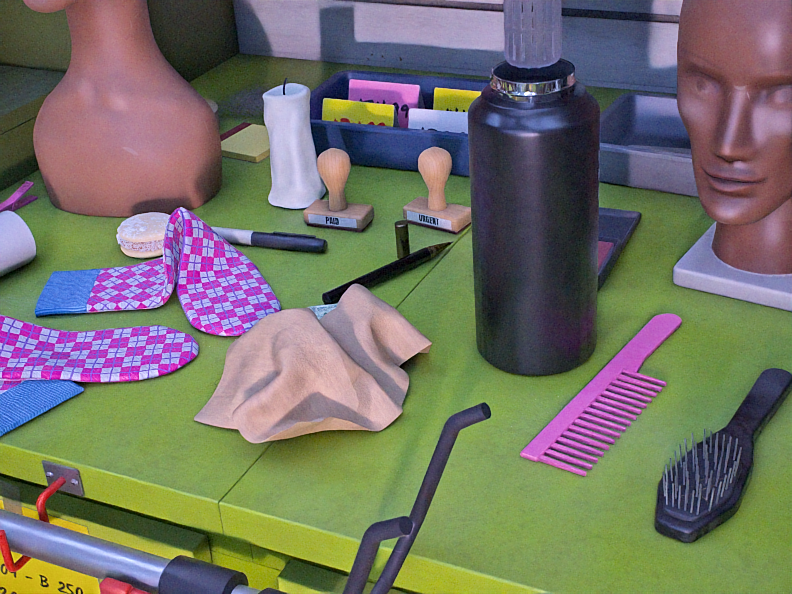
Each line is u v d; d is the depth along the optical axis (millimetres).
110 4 1140
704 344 930
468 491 794
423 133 1214
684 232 1096
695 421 845
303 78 1536
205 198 1216
